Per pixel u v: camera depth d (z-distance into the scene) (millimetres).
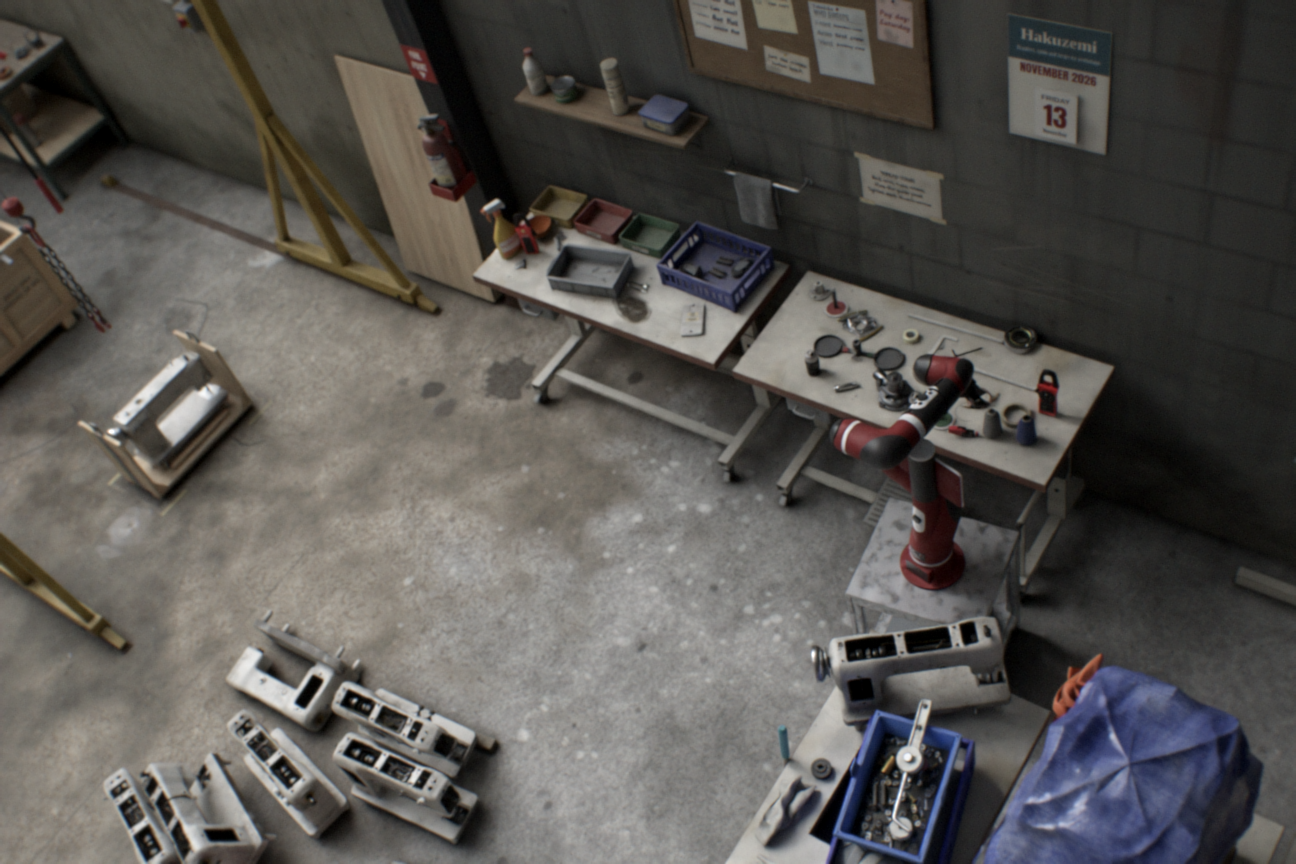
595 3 4760
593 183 5601
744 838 3775
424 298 6601
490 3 5109
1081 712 3075
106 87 7778
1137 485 4988
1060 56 3775
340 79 6173
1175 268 4108
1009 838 3065
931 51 4036
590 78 5092
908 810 3505
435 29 5324
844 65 4262
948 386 3990
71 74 7934
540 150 5649
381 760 4716
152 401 6083
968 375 4043
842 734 3909
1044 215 4261
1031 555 4897
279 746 4848
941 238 4617
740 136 4835
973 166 4283
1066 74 3808
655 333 5098
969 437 4482
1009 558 4371
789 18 4251
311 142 6800
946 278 4755
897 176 4515
